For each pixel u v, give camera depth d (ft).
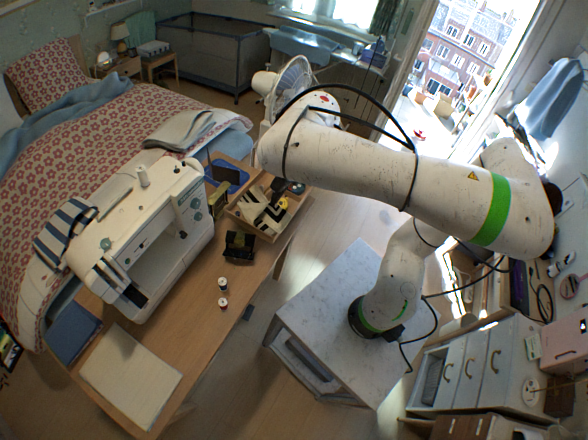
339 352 2.446
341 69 7.766
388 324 2.159
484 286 5.097
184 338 2.162
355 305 2.637
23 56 3.933
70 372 1.703
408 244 2.276
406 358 2.439
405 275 2.123
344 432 3.630
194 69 8.262
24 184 3.171
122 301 1.964
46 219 3.077
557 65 3.177
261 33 7.292
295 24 7.468
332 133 1.291
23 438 2.234
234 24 8.244
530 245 0.970
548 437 1.567
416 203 1.190
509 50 7.423
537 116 3.951
